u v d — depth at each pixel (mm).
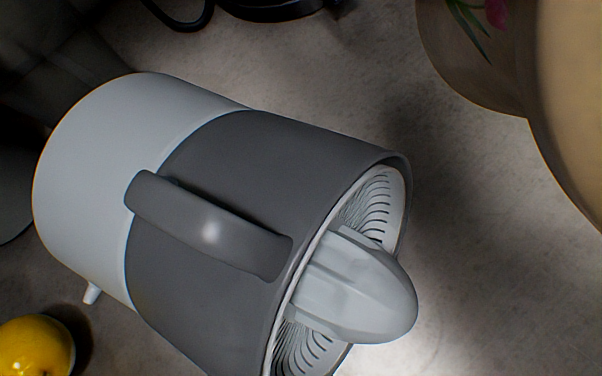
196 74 446
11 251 429
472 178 347
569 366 293
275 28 441
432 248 337
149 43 474
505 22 79
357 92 396
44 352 324
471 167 350
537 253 319
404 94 384
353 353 327
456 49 110
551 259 316
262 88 421
